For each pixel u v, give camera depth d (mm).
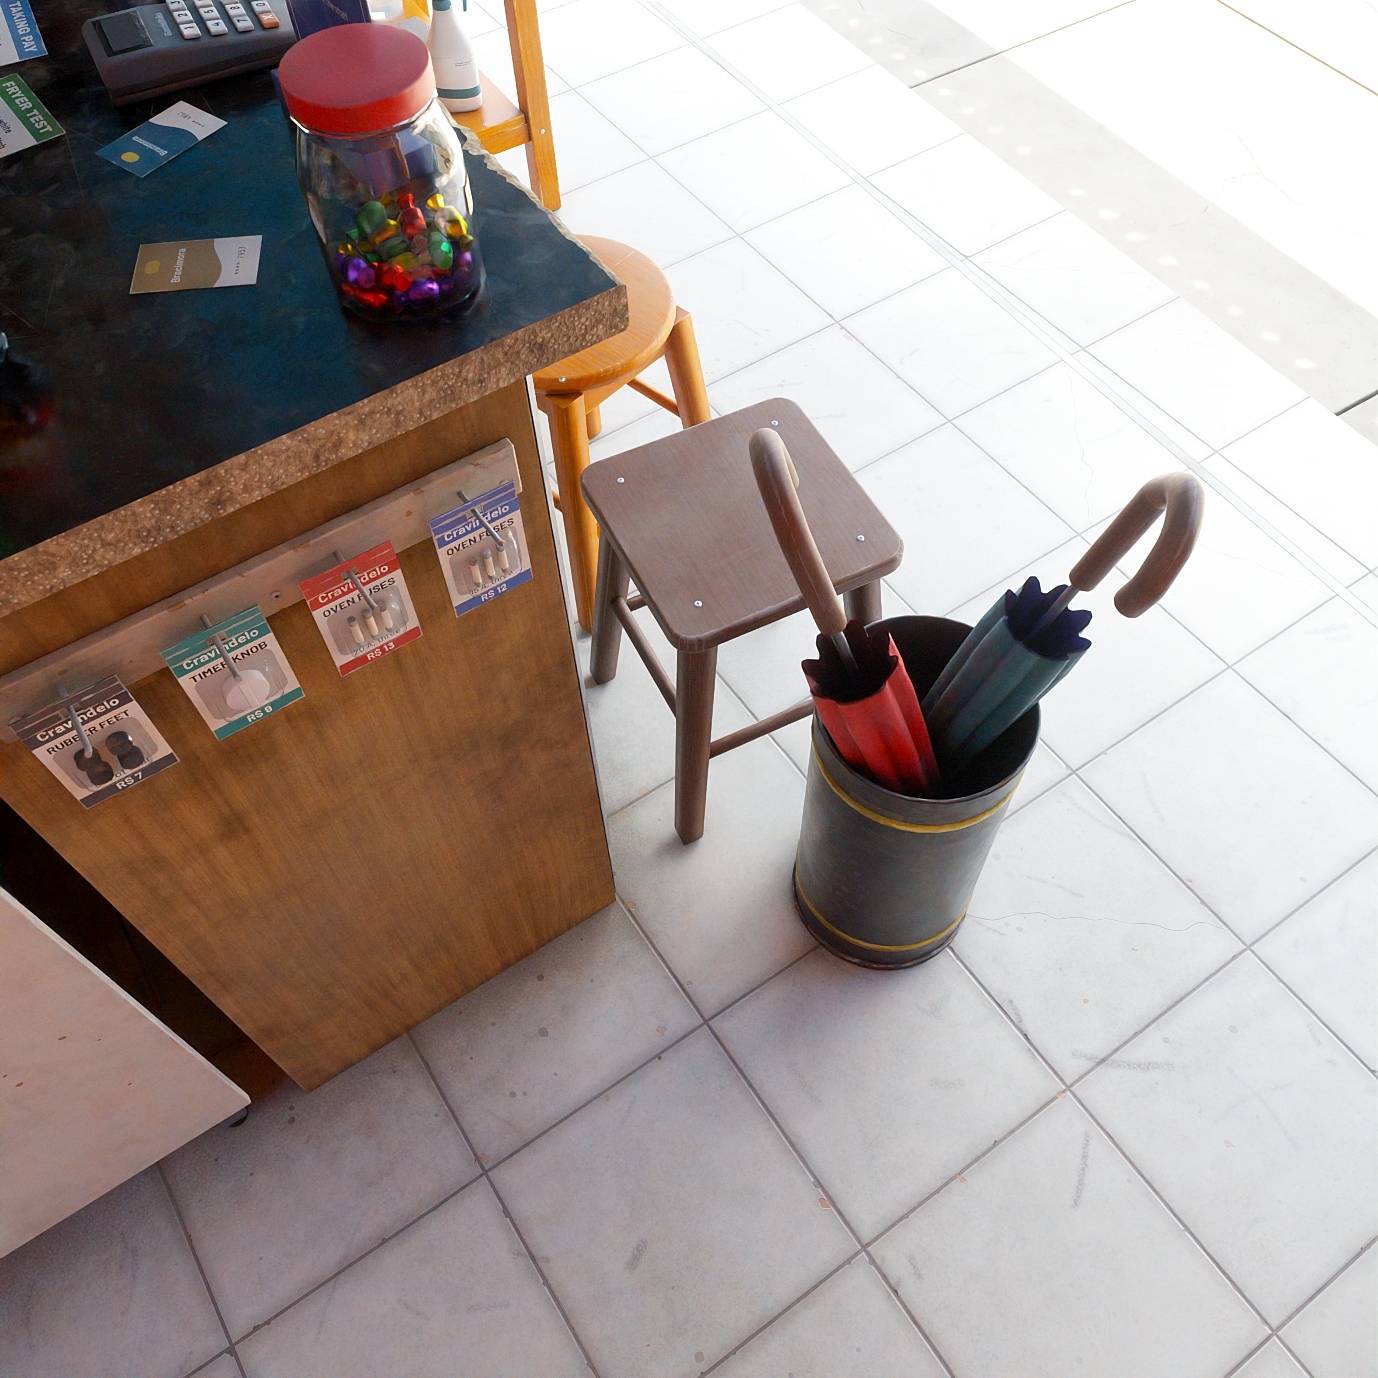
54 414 772
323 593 856
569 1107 1492
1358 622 1876
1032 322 2270
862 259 2381
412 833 1218
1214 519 1996
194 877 1061
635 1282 1384
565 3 2930
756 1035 1537
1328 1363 1329
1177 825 1689
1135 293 2309
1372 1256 1386
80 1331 1368
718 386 2191
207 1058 1534
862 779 1216
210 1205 1438
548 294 829
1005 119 2632
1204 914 1616
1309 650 1848
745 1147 1462
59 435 762
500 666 1104
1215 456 2073
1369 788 1716
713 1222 1417
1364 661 1835
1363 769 1733
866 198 2488
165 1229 1424
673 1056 1524
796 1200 1429
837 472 1459
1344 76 2706
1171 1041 1524
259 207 888
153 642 829
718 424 1507
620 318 856
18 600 732
